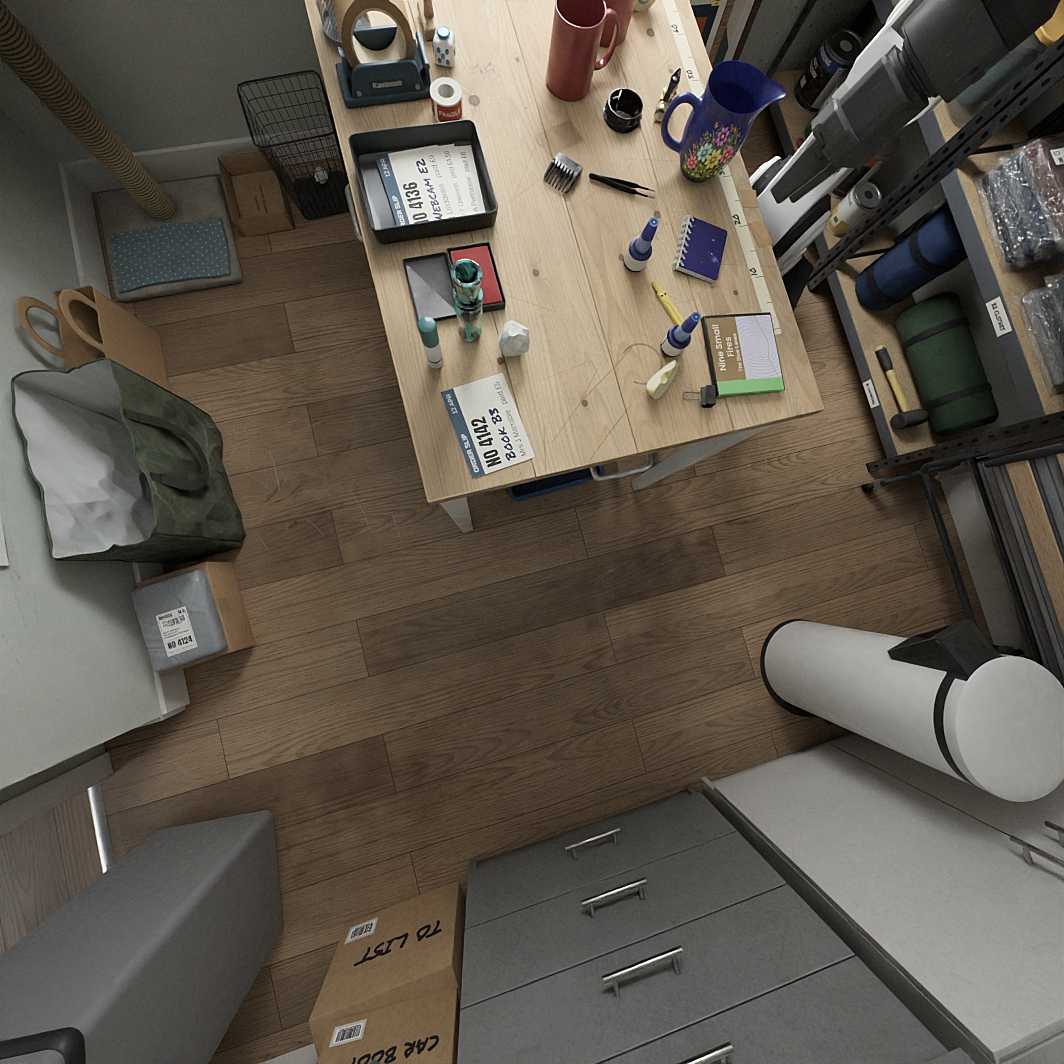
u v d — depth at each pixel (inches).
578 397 25.10
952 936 27.74
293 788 48.32
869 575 57.91
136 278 50.78
